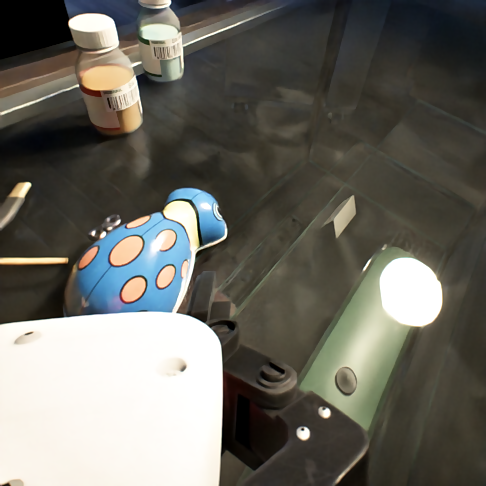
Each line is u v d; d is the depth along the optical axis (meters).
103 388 0.065
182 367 0.073
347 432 0.086
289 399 0.096
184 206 0.238
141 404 0.062
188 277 0.231
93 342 0.078
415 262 0.460
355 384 0.332
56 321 0.087
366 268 0.427
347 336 0.360
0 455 0.053
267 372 0.098
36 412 0.060
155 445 0.055
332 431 0.086
